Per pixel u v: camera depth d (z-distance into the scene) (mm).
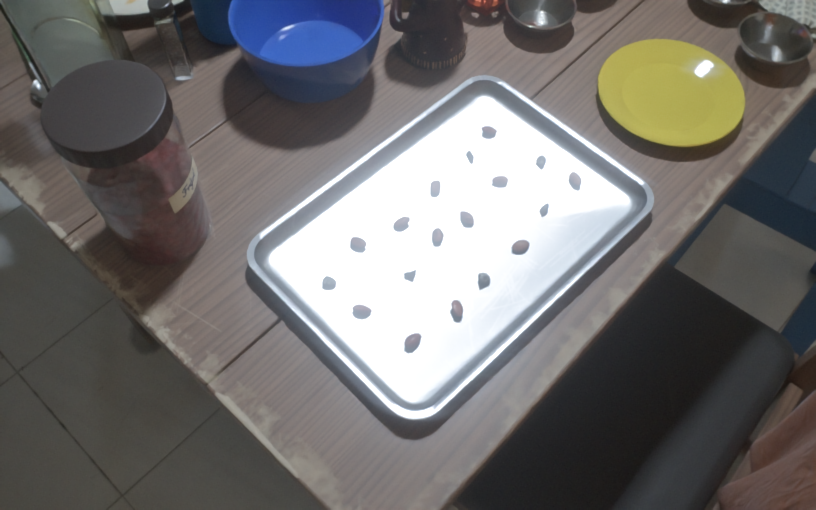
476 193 685
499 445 570
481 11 810
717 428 869
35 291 1500
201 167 708
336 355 590
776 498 661
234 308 630
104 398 1382
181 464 1318
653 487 834
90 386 1395
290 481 1301
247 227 672
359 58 683
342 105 746
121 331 1453
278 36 767
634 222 650
